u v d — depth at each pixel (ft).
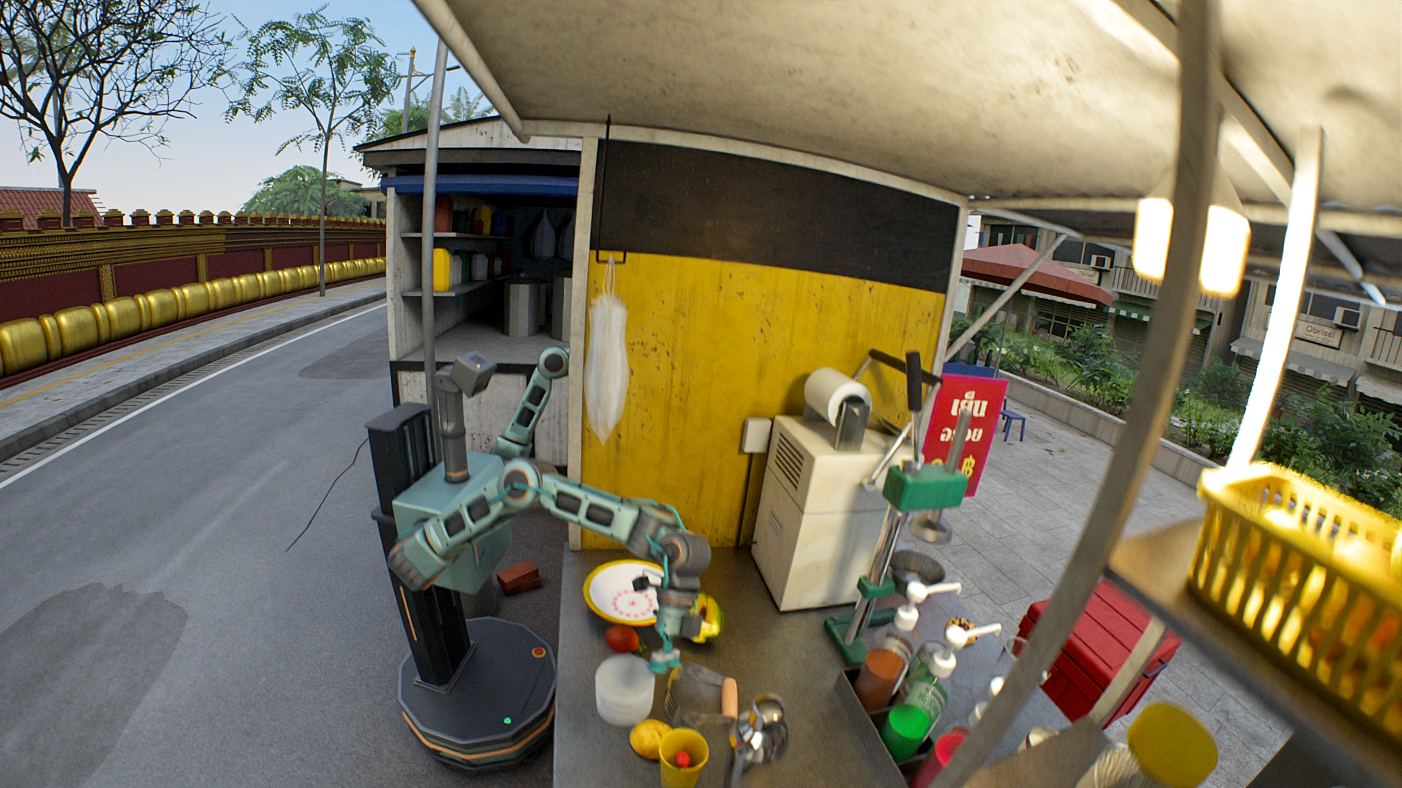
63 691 2.605
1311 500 0.613
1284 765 1.949
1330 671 0.338
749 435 3.724
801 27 1.336
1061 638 0.806
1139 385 0.666
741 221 3.266
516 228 15.024
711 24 1.419
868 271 3.559
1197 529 0.868
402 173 6.599
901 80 1.632
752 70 1.787
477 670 4.518
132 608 4.233
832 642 3.094
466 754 3.738
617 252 3.191
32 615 3.147
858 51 1.421
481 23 1.357
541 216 15.052
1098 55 0.917
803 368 3.736
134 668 3.442
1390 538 0.409
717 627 3.026
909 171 3.173
